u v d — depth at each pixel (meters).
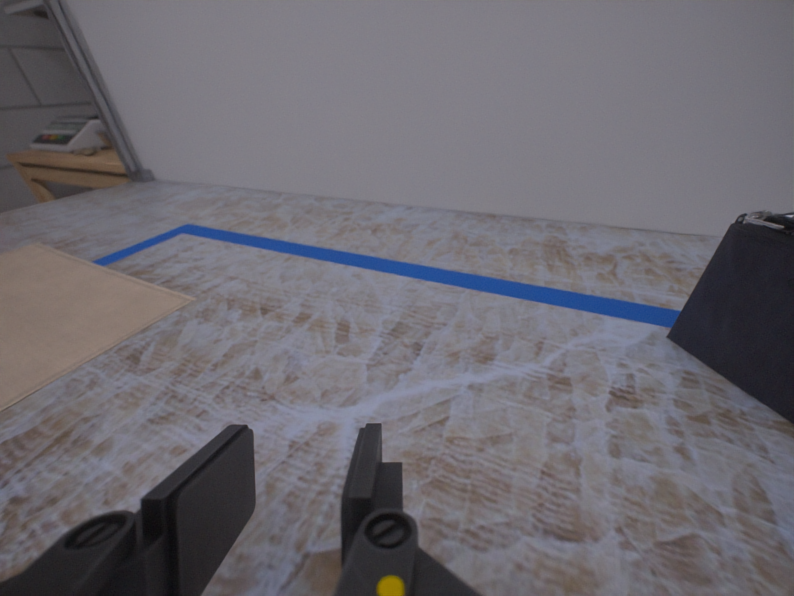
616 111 0.395
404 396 0.230
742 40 0.327
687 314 0.247
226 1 0.520
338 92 0.523
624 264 0.372
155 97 0.690
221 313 0.325
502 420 0.211
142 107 0.722
